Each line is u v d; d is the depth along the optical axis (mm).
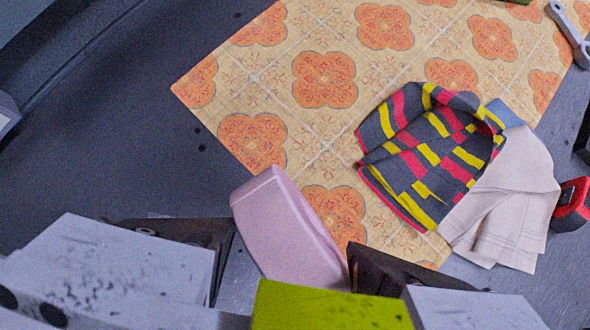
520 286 347
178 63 405
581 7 473
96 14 383
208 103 391
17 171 360
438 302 79
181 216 357
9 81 337
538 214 355
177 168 370
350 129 389
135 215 354
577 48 429
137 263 68
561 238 363
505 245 337
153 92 394
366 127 383
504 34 440
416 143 353
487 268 343
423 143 365
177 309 58
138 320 53
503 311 78
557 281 349
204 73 401
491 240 337
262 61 408
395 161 361
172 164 371
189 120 386
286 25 424
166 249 76
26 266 54
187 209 359
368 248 138
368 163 355
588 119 402
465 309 77
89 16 376
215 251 85
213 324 57
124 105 388
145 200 359
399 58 416
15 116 337
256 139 381
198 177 369
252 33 419
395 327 53
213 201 362
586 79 431
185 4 430
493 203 341
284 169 373
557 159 392
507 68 423
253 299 337
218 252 89
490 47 431
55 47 365
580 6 473
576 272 352
